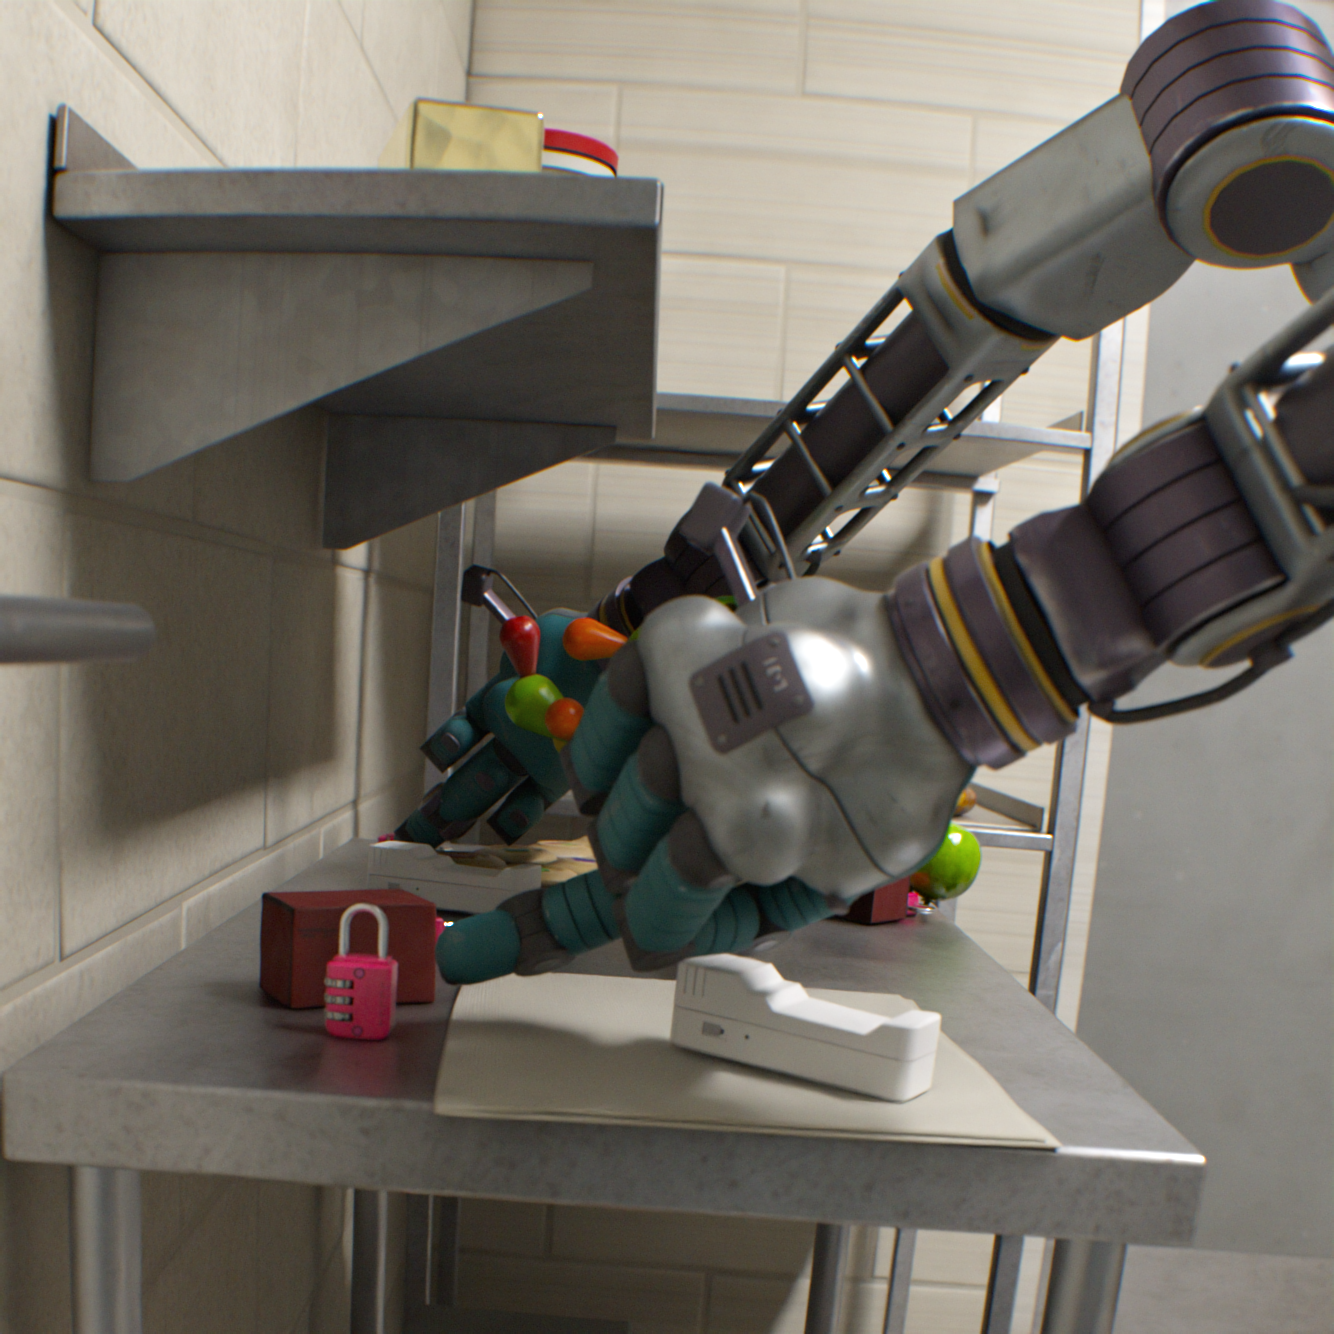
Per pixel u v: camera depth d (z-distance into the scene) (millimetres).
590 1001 861
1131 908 2210
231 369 727
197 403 732
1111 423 1446
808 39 1866
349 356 723
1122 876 2200
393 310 717
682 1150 668
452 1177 676
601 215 640
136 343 726
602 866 694
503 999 846
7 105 594
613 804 663
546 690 1019
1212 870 2190
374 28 1297
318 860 1351
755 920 704
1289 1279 2333
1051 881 1559
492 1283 2310
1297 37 684
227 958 930
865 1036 700
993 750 599
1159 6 1822
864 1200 669
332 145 1190
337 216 647
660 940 666
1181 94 699
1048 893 1562
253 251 712
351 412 1257
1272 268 1977
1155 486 541
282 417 1133
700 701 594
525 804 1205
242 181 643
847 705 583
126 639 564
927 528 2019
